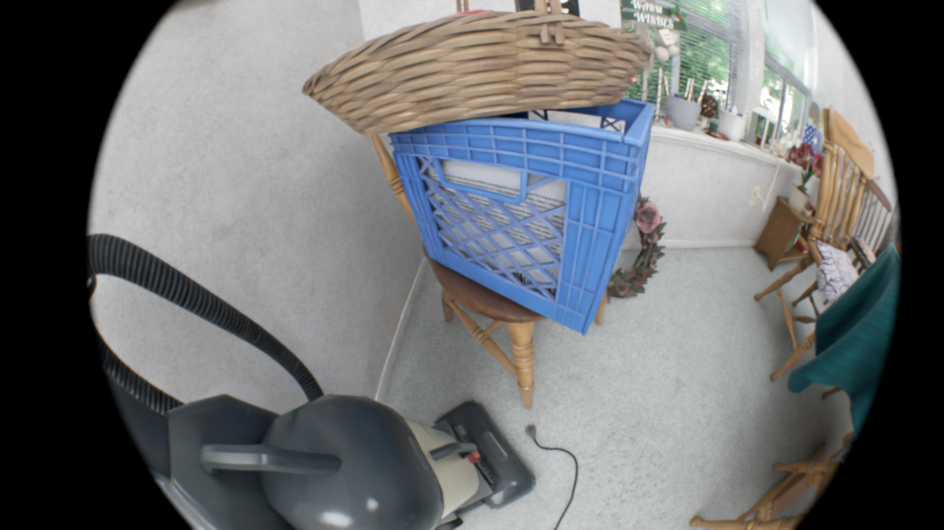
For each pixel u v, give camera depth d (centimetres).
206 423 5.5
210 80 10.7
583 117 68.5
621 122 67.1
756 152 54.8
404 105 18.7
